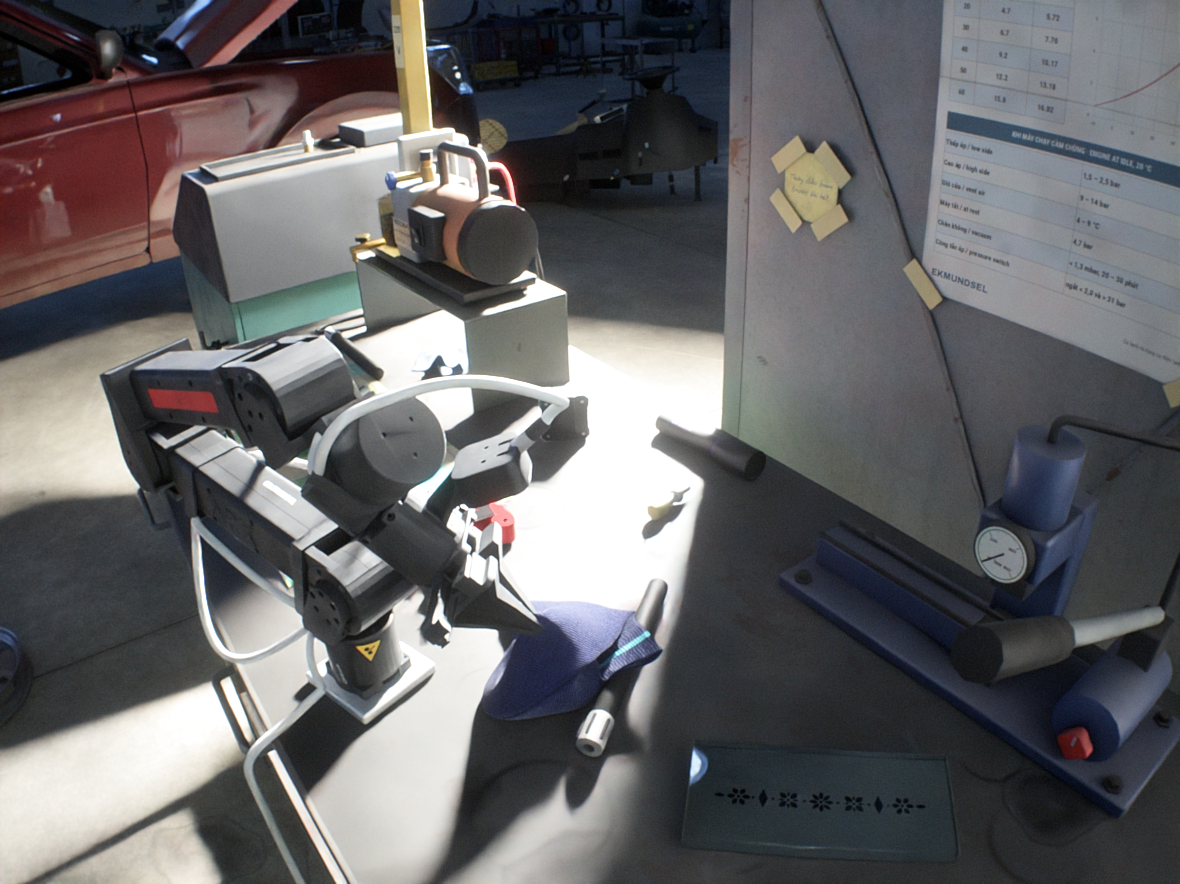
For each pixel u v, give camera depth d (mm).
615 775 613
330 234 1608
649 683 693
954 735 623
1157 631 555
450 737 648
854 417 963
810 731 639
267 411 546
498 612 632
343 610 606
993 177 710
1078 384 712
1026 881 501
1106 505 722
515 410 1116
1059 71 618
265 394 550
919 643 696
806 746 627
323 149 1681
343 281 1659
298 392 553
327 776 613
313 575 621
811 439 1033
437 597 569
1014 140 679
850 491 1005
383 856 552
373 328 1379
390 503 551
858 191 852
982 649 315
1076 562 624
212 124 3120
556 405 564
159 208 3126
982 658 315
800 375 1014
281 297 1595
